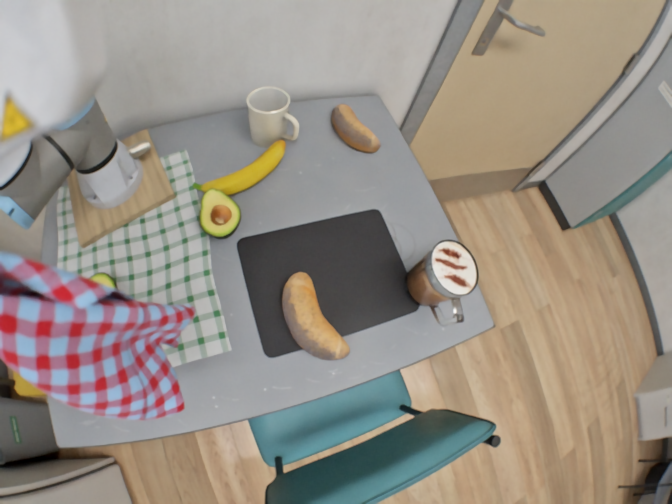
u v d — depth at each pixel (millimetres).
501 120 942
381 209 558
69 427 327
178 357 406
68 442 316
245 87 575
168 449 910
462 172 1250
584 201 1401
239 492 890
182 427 369
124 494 739
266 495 402
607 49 605
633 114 910
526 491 979
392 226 547
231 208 476
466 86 744
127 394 182
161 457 891
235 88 568
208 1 374
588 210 1387
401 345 464
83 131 329
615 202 1249
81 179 404
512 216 1577
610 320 1421
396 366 450
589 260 1572
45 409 793
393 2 465
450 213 1503
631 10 375
